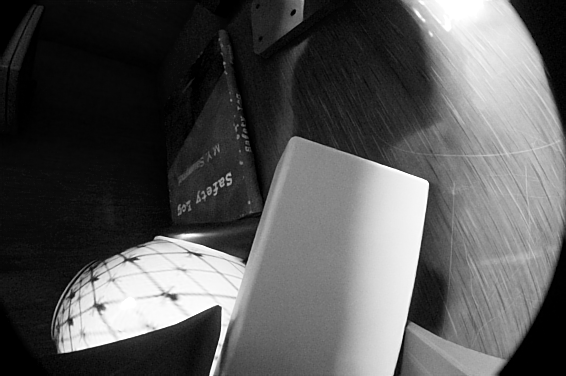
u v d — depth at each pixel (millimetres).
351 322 77
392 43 152
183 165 307
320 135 186
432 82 134
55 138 295
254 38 237
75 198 282
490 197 111
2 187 232
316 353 74
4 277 200
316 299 78
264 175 226
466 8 121
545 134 95
